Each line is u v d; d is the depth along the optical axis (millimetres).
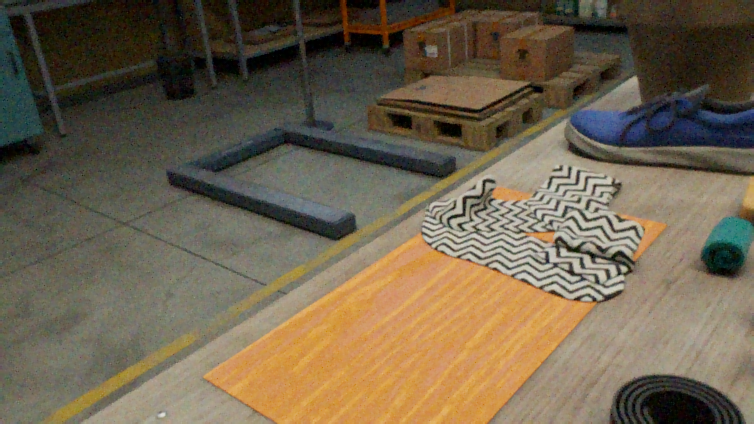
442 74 4405
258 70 5539
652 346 583
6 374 2061
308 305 689
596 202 825
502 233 784
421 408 536
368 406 543
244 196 2977
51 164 3826
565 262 707
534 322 627
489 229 791
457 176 3159
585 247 714
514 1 6607
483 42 4578
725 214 789
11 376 2050
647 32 999
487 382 557
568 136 1002
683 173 903
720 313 617
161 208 3119
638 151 934
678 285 664
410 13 5849
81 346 2163
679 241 741
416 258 754
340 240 2674
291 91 4836
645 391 487
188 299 2368
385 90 4642
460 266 730
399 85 4730
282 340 635
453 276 713
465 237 783
